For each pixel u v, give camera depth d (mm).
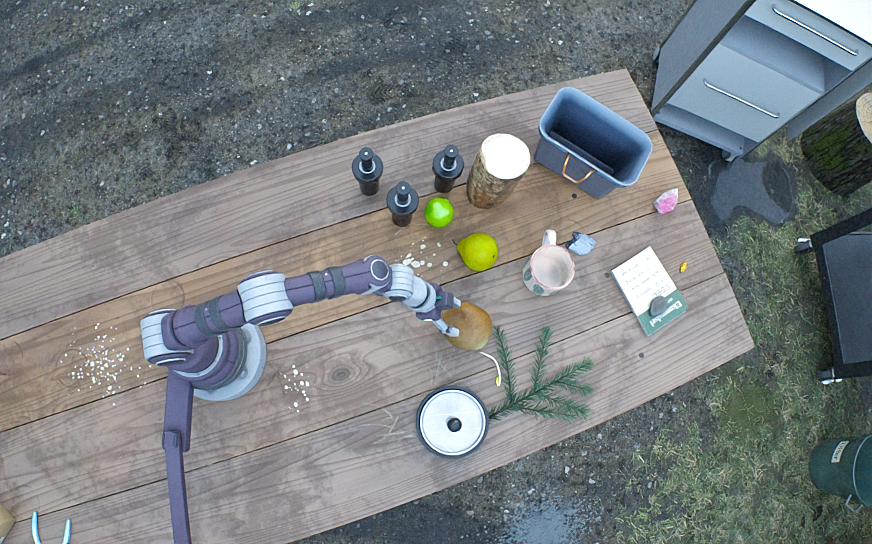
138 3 1906
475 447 915
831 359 1919
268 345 933
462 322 924
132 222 951
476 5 2097
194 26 1909
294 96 1885
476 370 974
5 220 1616
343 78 1929
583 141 1088
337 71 1934
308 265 980
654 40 2183
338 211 1013
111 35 1854
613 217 1088
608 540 1639
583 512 1654
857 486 1706
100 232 936
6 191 1641
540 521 1628
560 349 1004
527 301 1019
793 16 1277
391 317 977
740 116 1760
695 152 2060
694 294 1071
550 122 1016
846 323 1752
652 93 2103
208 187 990
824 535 1731
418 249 1016
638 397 1000
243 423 892
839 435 1843
